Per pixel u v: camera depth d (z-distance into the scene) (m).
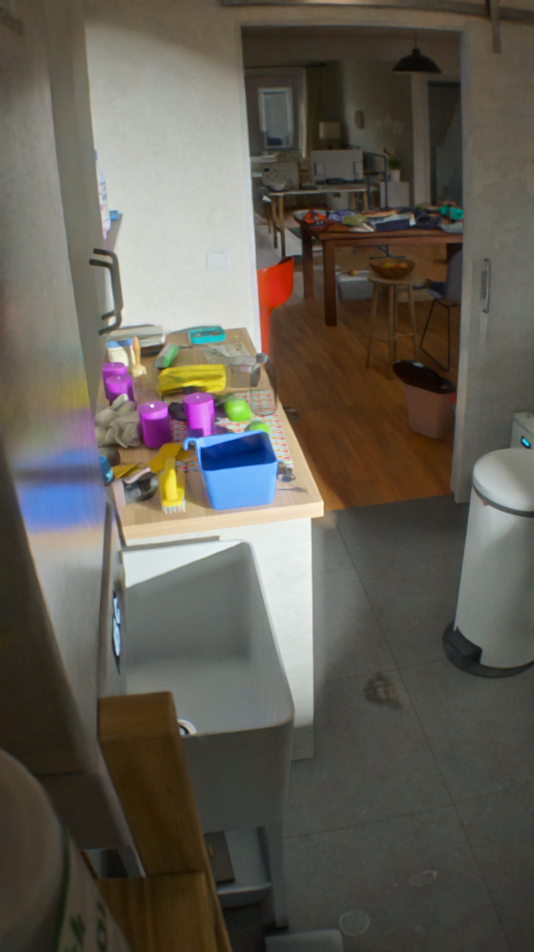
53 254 0.583
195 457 1.832
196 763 1.142
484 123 2.435
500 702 2.188
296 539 1.669
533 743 2.014
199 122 2.374
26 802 0.226
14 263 0.420
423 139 7.822
